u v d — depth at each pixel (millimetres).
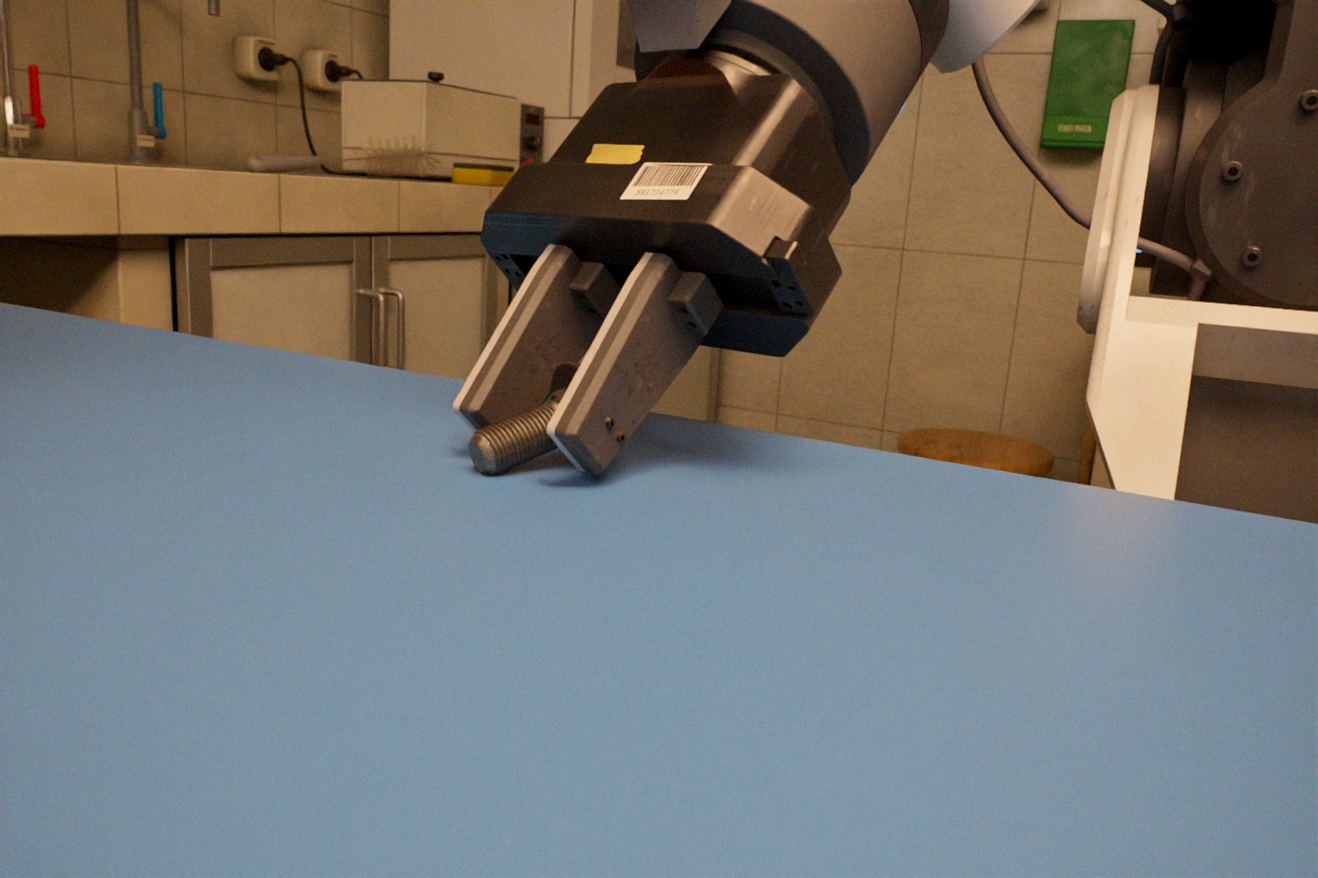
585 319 326
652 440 347
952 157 2160
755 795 144
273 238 1162
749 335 308
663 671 180
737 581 225
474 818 135
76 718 153
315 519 247
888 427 2322
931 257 2215
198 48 1738
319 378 415
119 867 122
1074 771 156
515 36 1952
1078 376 2128
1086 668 192
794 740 160
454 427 348
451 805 138
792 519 271
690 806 141
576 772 147
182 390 378
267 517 246
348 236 1267
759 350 312
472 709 163
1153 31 1961
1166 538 275
